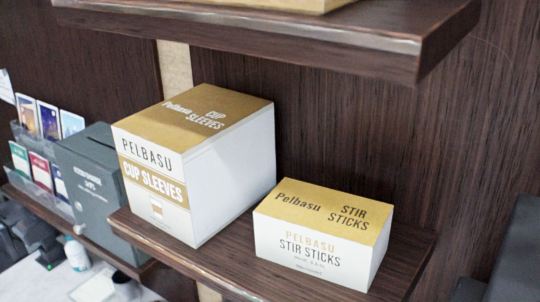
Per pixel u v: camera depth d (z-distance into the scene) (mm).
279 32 335
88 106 1000
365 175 631
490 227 551
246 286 530
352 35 301
